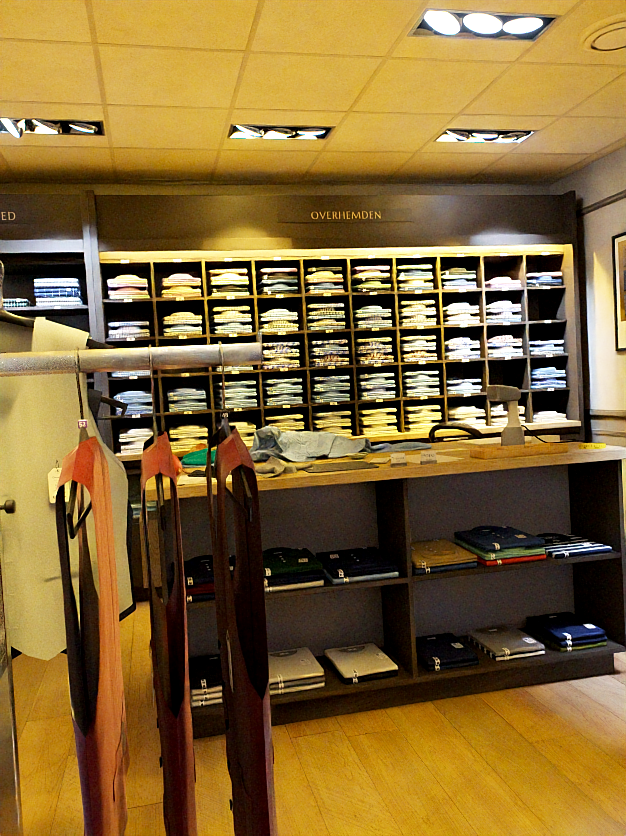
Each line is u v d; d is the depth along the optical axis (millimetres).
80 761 755
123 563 1277
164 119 3663
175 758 780
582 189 4983
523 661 2835
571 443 3199
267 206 4535
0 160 4146
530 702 2745
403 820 2058
